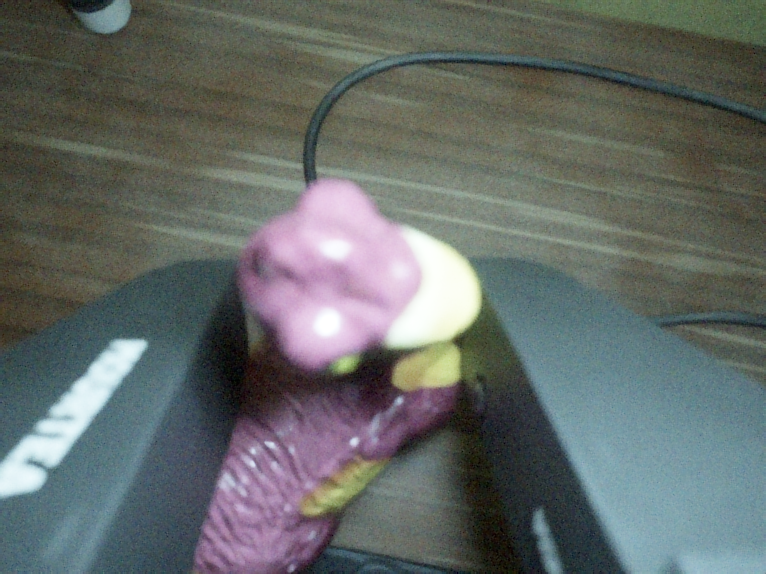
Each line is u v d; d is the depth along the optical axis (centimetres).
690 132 19.6
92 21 19.0
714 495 5.1
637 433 5.9
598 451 5.6
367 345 5.4
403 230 5.6
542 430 6.4
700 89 20.0
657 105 19.8
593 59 20.1
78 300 17.7
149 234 18.2
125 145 18.8
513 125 19.4
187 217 18.4
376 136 19.2
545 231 18.6
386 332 5.3
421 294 5.3
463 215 18.7
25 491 5.0
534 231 18.6
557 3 23.7
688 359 7.3
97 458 5.4
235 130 19.1
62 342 7.5
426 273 5.3
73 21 19.8
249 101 19.3
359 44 19.9
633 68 20.1
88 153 18.7
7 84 19.2
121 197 18.4
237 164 18.8
